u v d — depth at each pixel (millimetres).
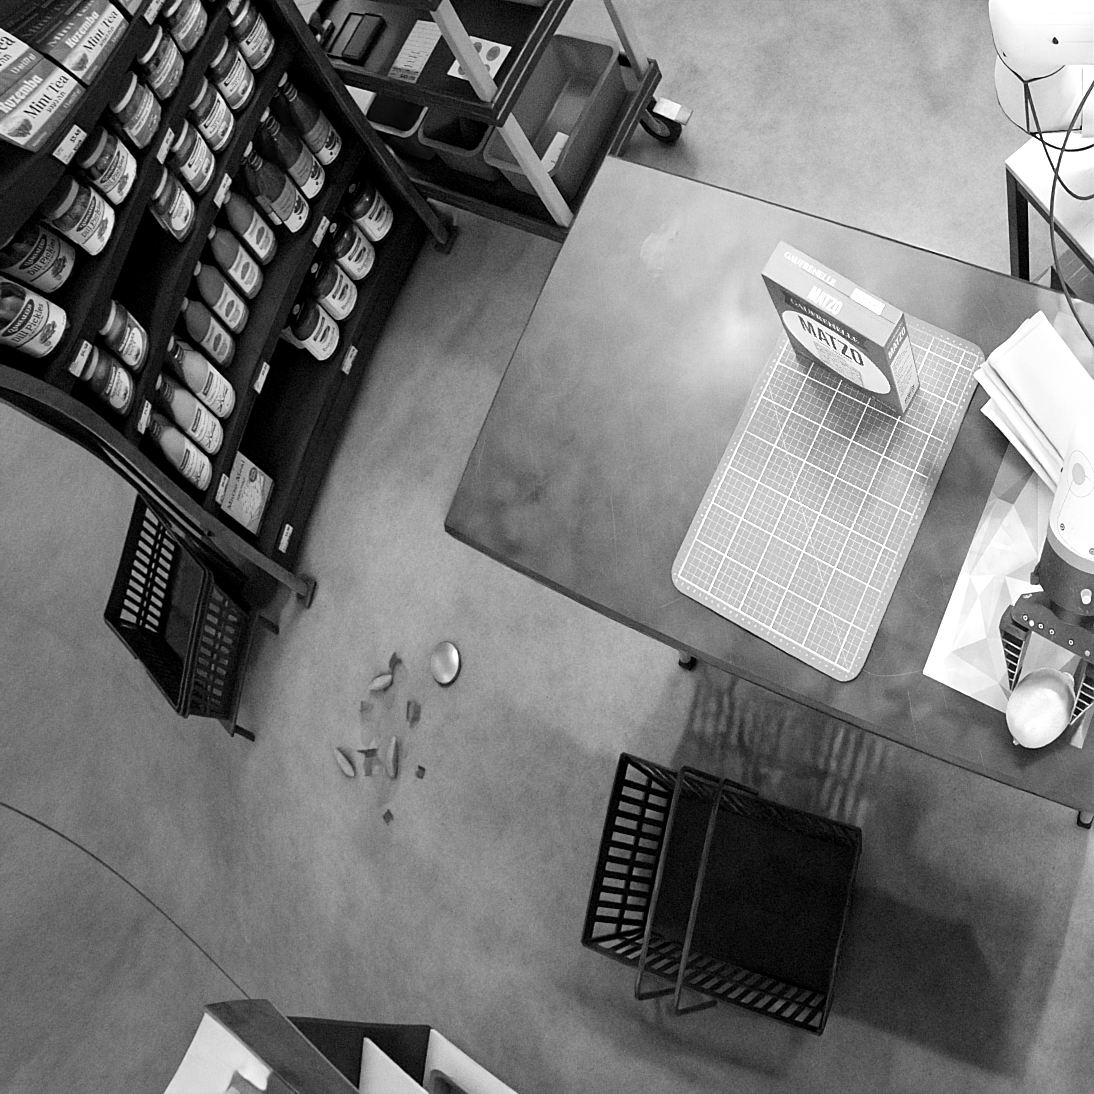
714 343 1438
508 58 1823
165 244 1490
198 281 1627
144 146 1272
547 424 1389
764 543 1323
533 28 1811
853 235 1504
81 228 1130
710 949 1769
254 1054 873
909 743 1235
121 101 1171
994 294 1466
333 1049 1174
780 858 1842
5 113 989
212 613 1674
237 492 1822
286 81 1895
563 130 2250
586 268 1487
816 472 1361
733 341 1439
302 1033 1085
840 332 1257
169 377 1559
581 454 1372
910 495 1349
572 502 1345
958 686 1257
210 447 1662
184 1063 864
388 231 2212
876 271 1481
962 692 1254
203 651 1781
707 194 1535
